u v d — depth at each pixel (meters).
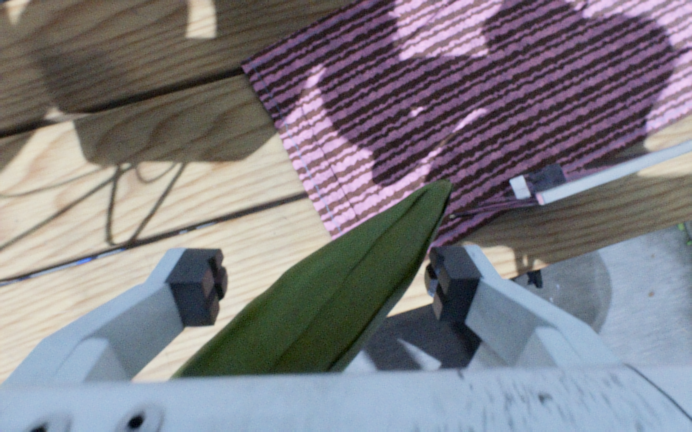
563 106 0.291
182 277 0.079
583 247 0.283
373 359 0.980
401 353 0.984
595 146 0.288
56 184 0.277
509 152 0.286
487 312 0.083
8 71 0.286
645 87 0.295
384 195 0.279
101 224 0.274
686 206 0.289
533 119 0.289
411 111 0.287
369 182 0.280
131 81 0.288
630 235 0.285
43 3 0.293
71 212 0.274
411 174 0.281
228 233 0.276
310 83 0.287
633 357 1.001
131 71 0.289
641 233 0.286
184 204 0.278
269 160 0.283
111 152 0.281
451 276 0.082
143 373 0.263
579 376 0.050
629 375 0.051
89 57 0.289
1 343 0.262
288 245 0.276
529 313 0.072
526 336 0.074
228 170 0.282
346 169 0.280
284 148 0.285
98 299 0.268
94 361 0.057
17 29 0.290
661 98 0.295
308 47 0.291
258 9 0.298
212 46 0.293
